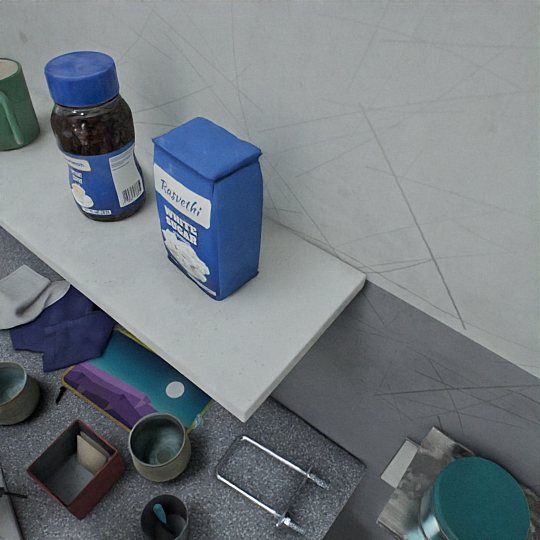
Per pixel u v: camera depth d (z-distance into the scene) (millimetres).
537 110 290
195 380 397
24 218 508
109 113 429
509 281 378
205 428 765
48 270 980
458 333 449
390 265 455
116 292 445
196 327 422
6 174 561
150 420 692
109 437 744
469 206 363
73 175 474
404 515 518
